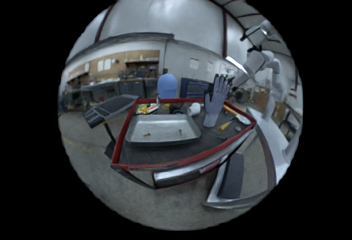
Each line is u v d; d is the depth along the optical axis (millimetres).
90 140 634
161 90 1537
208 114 301
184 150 211
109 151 612
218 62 2927
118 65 1719
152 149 197
